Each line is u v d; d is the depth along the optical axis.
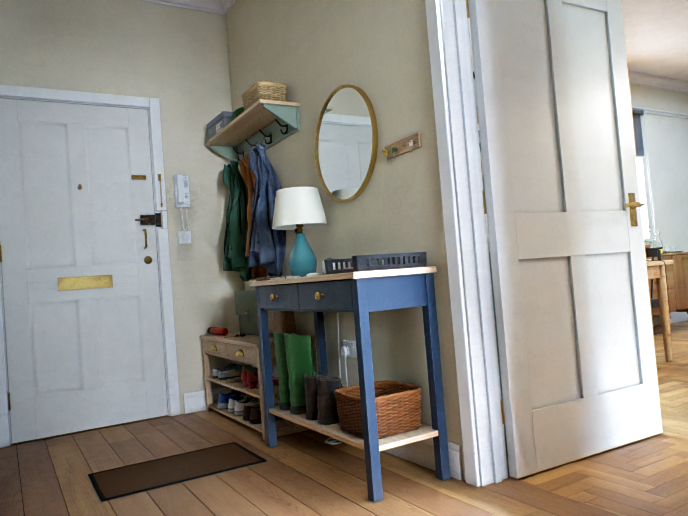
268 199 3.486
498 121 2.242
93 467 2.767
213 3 4.095
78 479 2.600
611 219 2.520
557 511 1.869
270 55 3.537
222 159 4.086
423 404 2.411
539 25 2.408
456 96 2.204
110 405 3.609
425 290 2.256
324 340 3.060
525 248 2.265
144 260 3.769
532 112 2.354
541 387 2.274
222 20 4.159
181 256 3.893
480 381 2.166
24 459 3.005
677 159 6.989
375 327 2.692
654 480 2.067
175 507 2.170
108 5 3.767
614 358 2.489
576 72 2.498
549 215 2.340
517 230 2.251
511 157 2.281
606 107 2.577
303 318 3.329
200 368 3.905
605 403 2.423
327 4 2.921
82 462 2.866
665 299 4.299
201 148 4.015
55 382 3.475
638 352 2.557
